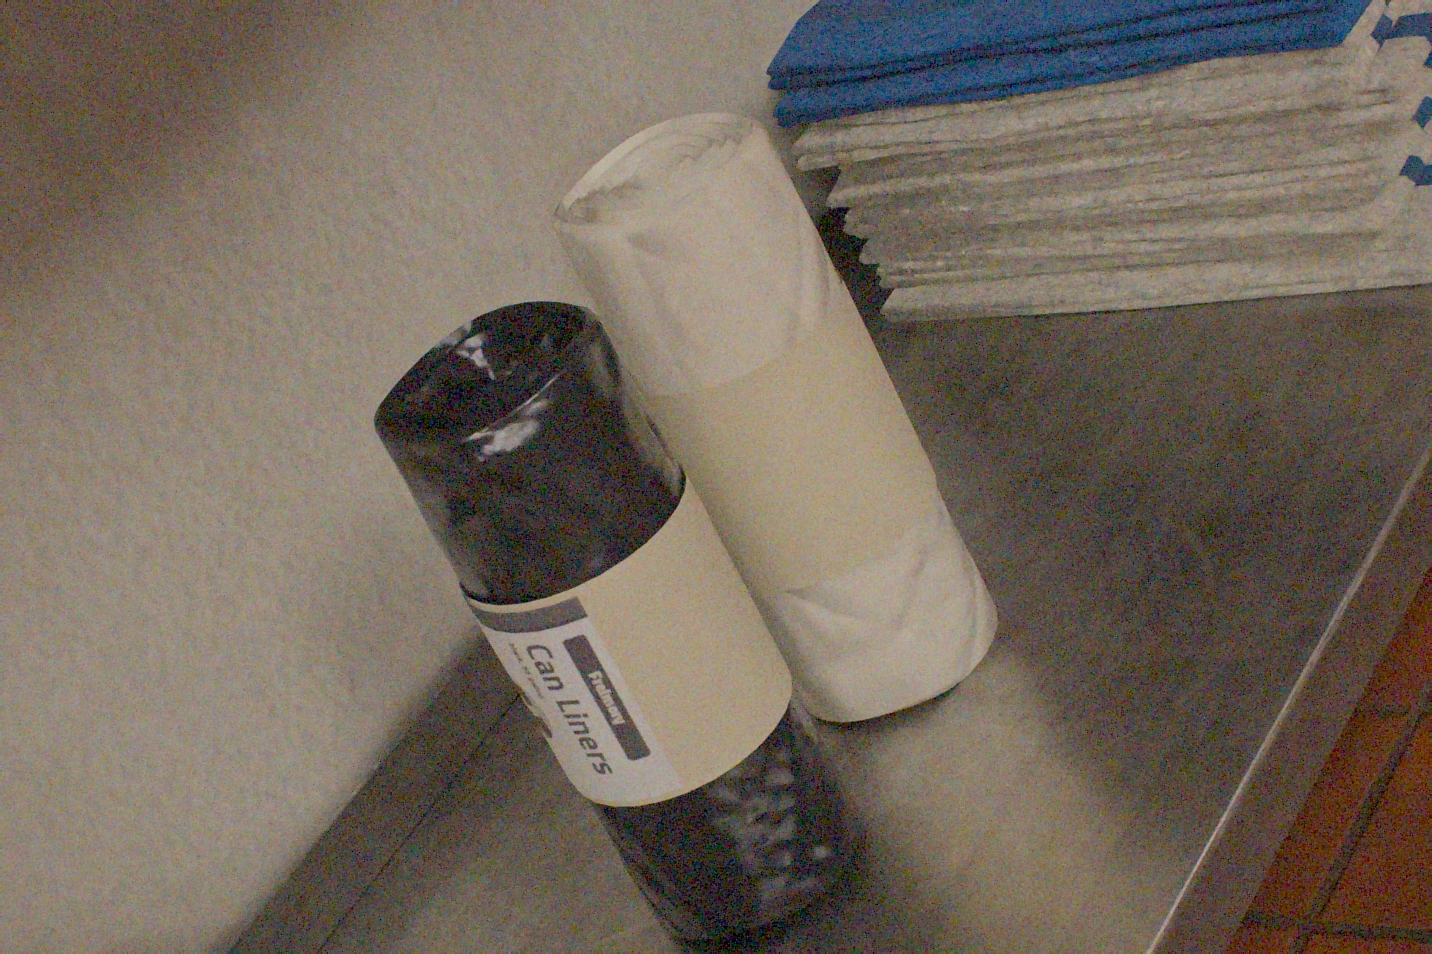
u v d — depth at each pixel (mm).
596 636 844
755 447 907
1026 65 1062
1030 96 1076
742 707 871
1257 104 1012
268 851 1002
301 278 1017
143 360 965
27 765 927
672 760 866
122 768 955
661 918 916
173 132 976
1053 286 1130
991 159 1108
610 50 1140
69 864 939
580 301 1124
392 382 1049
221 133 991
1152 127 1057
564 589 838
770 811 885
